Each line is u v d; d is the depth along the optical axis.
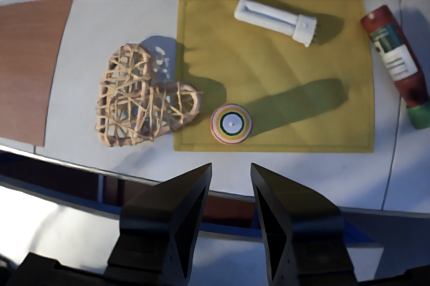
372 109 0.253
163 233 0.070
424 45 0.244
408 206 0.259
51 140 0.271
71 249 0.261
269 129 0.260
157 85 0.245
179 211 0.080
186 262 0.097
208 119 0.261
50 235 0.262
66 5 0.259
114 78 0.241
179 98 0.245
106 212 0.270
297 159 0.261
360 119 0.254
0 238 0.267
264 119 0.259
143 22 0.258
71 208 0.258
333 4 0.247
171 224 0.071
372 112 0.253
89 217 0.257
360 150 0.257
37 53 0.264
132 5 0.257
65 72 0.265
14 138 0.273
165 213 0.072
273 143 0.260
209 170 0.136
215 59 0.257
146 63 0.241
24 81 0.267
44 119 0.269
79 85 0.266
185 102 0.261
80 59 0.264
